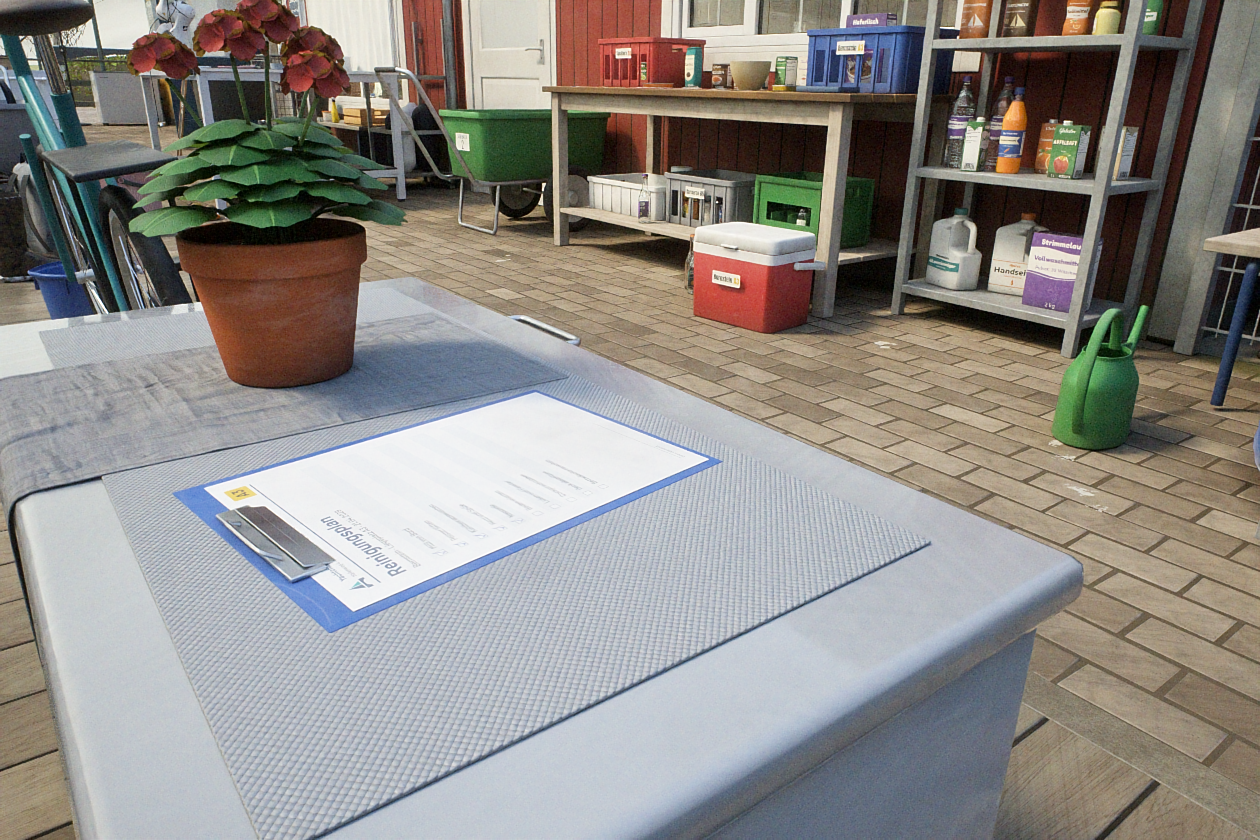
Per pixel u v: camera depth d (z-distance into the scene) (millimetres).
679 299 3554
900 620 477
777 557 534
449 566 515
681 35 4682
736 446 703
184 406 753
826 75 3402
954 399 2467
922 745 498
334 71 714
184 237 792
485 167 4774
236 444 680
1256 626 1443
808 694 418
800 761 396
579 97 4270
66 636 452
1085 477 1984
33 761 1112
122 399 771
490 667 429
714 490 620
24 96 1942
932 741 504
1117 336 2172
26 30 1345
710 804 365
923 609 488
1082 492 1910
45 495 601
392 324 1020
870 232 3932
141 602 481
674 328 3133
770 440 716
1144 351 2958
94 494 604
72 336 956
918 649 456
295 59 710
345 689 412
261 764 366
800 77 3675
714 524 572
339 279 793
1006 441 2177
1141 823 1047
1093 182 2774
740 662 440
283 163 735
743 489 622
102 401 765
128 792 354
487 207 6025
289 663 429
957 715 515
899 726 473
